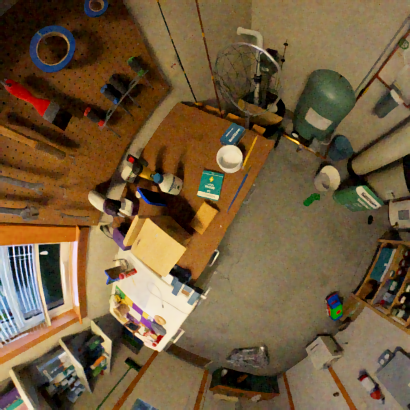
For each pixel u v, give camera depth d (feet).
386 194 3.380
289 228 4.664
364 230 4.498
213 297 4.142
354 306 3.087
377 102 2.358
